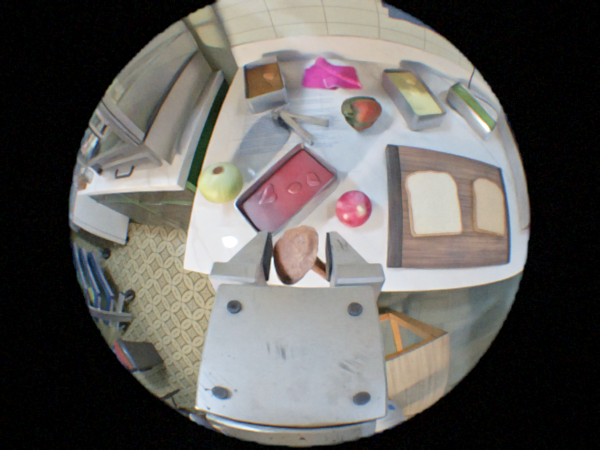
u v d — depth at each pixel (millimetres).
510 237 335
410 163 426
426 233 373
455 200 378
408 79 453
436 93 493
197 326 1300
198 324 1303
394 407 328
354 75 517
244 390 58
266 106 521
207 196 423
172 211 943
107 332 1369
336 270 109
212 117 663
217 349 71
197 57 516
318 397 57
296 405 54
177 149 561
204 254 463
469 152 432
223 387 58
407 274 391
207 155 533
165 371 1213
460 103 428
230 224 471
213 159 526
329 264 123
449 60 415
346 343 74
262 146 511
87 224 1010
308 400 56
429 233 372
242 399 55
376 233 422
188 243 476
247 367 66
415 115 415
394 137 471
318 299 91
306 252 126
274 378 63
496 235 347
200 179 427
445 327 1062
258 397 57
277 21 443
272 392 59
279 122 509
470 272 364
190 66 501
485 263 341
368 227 428
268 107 526
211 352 70
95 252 1652
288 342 76
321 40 501
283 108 507
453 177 404
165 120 469
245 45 526
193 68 519
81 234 1824
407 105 428
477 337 953
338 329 79
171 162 526
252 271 109
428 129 465
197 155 614
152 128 427
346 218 389
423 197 391
